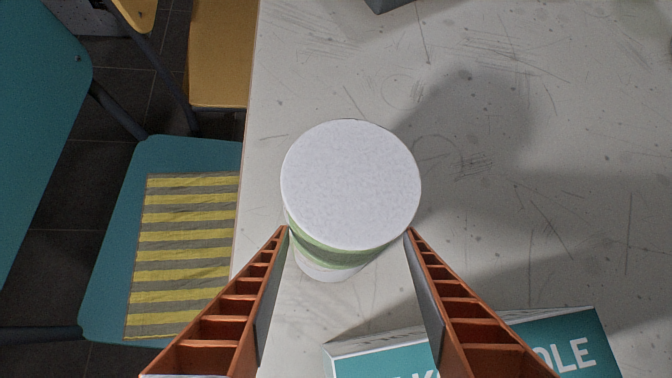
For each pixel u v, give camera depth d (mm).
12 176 384
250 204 330
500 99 411
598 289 335
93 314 535
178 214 605
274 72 391
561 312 213
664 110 432
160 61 581
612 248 353
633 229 364
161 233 590
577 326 210
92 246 996
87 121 1139
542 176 377
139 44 537
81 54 466
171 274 567
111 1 466
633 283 342
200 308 552
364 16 438
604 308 329
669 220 373
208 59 736
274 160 350
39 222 1006
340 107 382
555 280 334
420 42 431
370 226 171
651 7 504
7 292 930
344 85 394
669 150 409
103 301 543
